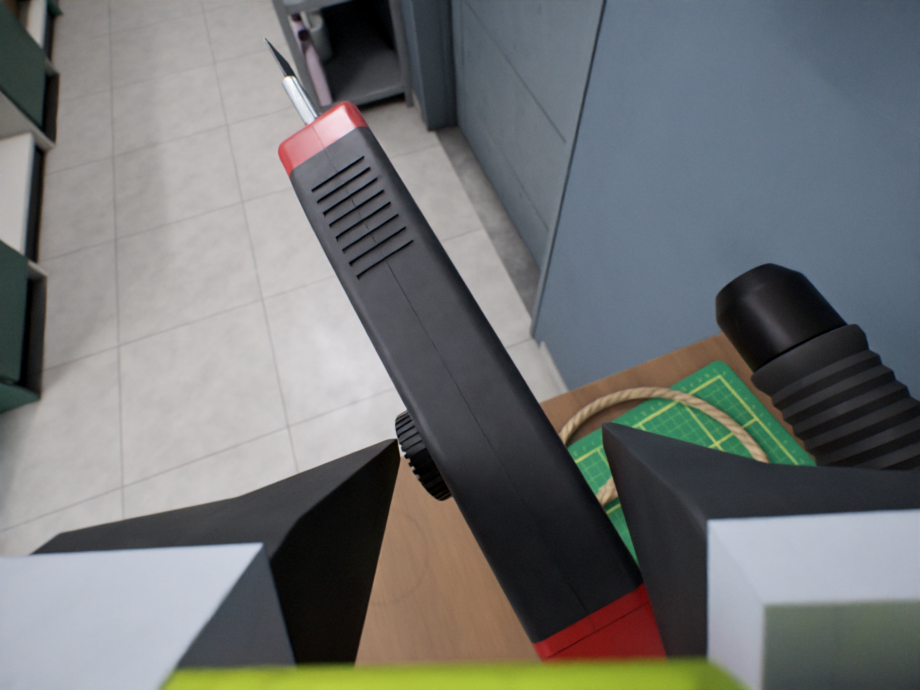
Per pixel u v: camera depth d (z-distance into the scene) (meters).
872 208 0.356
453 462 0.097
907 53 0.303
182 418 1.312
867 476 0.059
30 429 1.315
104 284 1.539
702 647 0.055
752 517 0.053
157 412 1.323
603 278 0.822
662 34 0.499
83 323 1.472
